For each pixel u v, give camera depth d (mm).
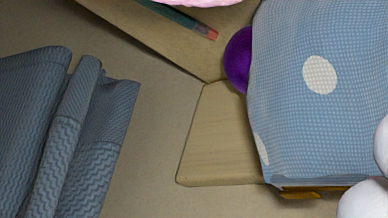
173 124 669
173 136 662
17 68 728
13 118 691
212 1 307
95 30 828
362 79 385
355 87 389
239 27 543
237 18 532
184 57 607
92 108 678
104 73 717
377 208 148
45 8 932
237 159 572
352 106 392
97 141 656
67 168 631
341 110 396
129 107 668
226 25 545
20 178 654
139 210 653
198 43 580
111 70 773
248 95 438
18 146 667
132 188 672
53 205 618
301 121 409
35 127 668
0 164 673
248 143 571
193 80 675
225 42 567
